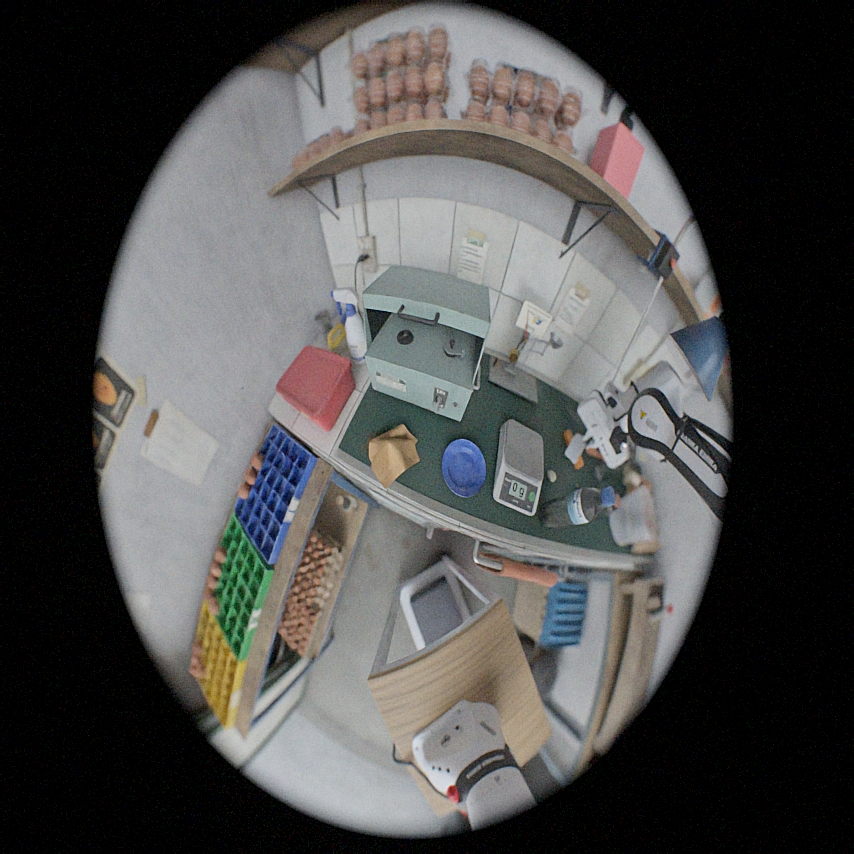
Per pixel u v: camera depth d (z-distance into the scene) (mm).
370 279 591
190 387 189
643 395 117
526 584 742
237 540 285
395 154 235
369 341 394
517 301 434
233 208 151
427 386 393
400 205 362
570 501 231
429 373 364
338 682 517
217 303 216
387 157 251
